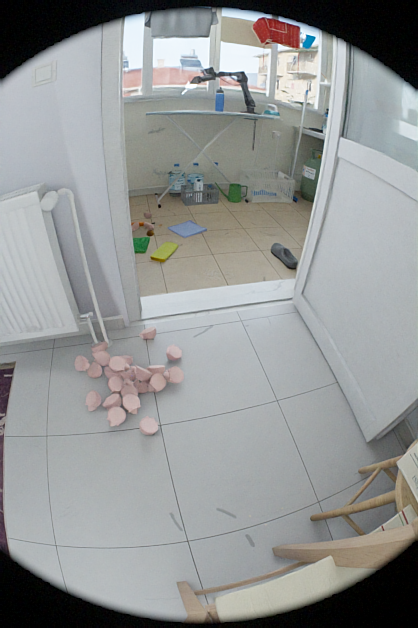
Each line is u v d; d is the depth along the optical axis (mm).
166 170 2466
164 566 575
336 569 273
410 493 368
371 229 793
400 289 707
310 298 1284
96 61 506
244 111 2153
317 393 1066
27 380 1048
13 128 573
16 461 774
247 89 1797
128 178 2428
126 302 1245
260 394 1067
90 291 1010
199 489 791
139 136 2150
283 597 245
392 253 717
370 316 871
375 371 857
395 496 389
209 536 665
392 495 421
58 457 823
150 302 1434
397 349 741
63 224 884
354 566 230
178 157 2396
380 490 724
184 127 2183
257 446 908
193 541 651
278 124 2296
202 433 945
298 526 675
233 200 2444
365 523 637
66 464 809
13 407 942
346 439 905
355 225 872
